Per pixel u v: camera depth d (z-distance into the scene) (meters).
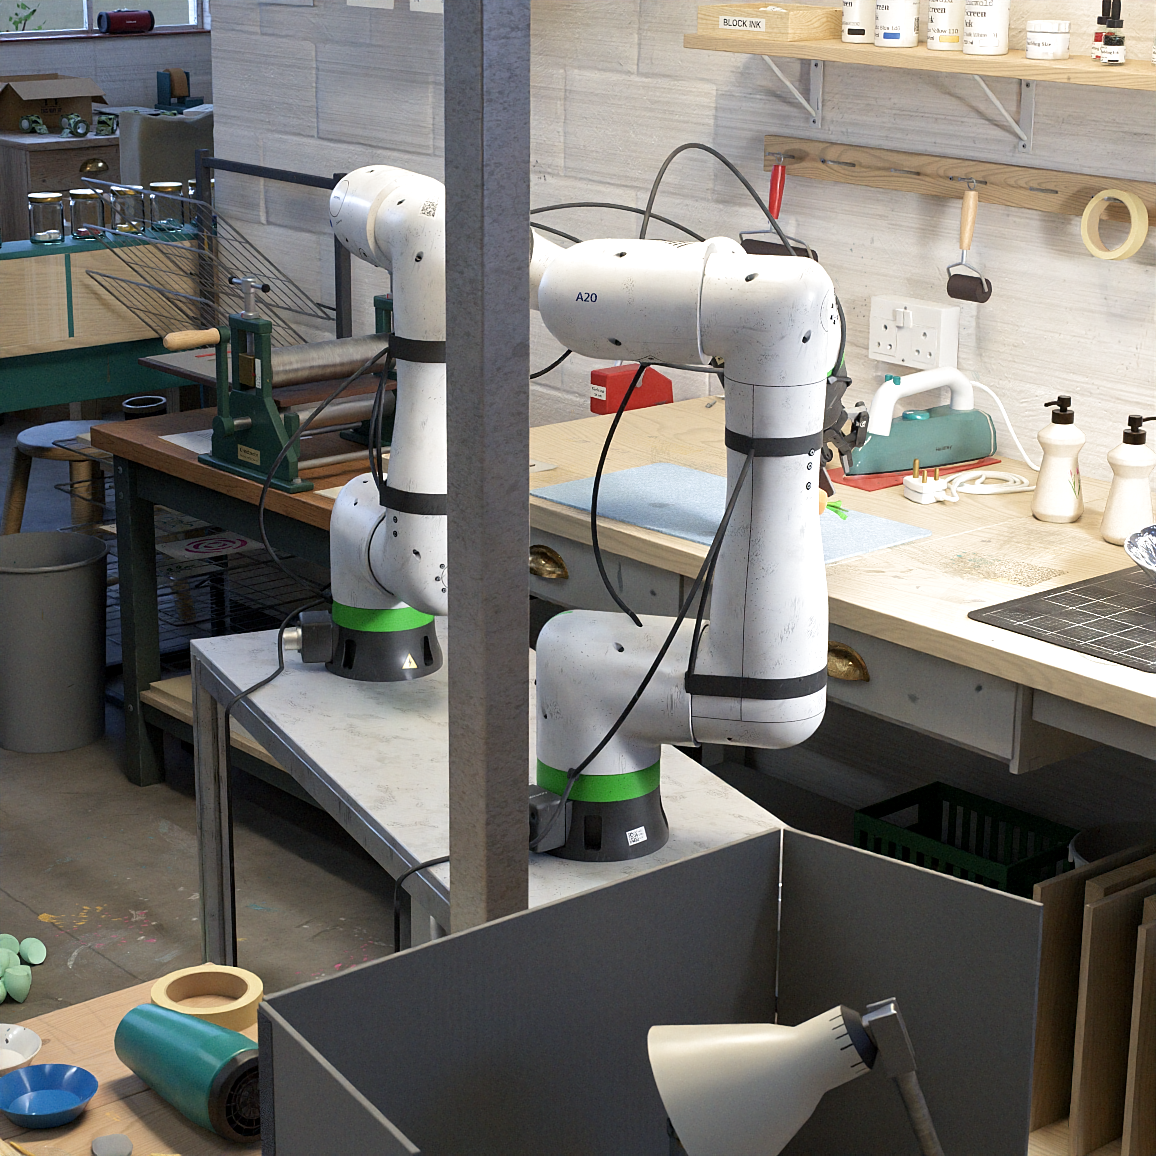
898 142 3.948
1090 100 3.647
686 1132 1.453
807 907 1.710
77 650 5.071
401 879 2.634
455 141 1.931
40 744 5.100
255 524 4.459
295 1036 1.405
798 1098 1.470
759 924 1.717
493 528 1.998
